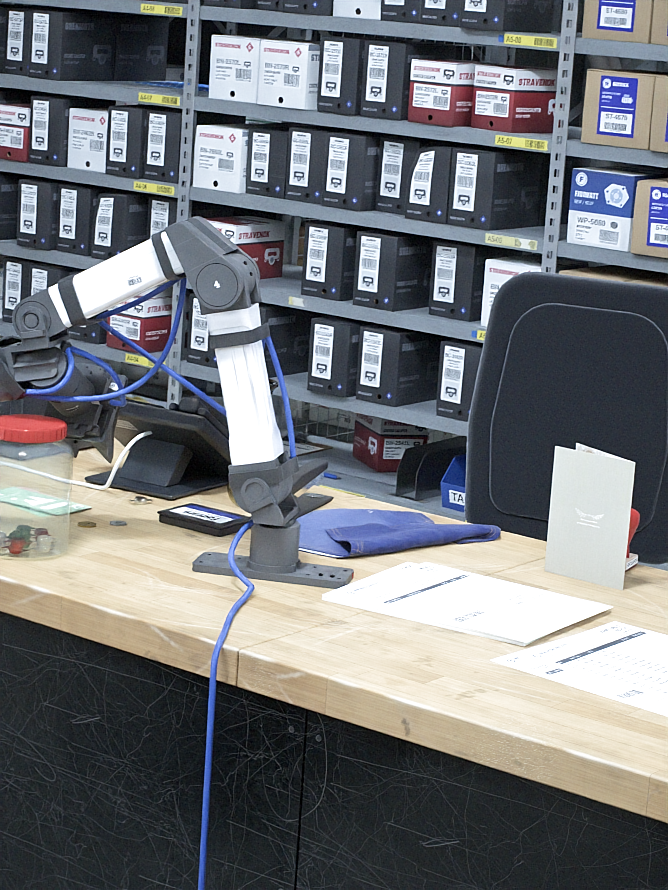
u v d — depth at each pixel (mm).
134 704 2753
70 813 2847
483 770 2440
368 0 5547
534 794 2402
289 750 2608
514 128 5316
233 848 2682
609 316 4266
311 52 5633
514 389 4346
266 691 2551
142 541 3011
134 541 3008
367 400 5652
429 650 2615
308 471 3234
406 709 2431
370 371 5634
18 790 2902
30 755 2879
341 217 5635
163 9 5909
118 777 2786
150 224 6098
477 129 5356
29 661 2858
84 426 2968
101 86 6079
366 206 5609
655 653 2657
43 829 2882
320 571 2883
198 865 2721
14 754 2898
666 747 2335
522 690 2491
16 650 2871
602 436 4286
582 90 7380
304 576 2854
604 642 2687
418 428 5937
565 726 2380
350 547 3040
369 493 5698
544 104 5367
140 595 2758
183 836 2730
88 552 2938
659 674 2577
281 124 6104
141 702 2745
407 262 5588
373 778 2536
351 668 2528
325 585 2846
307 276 5739
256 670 2556
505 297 4349
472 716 2393
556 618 2752
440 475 5705
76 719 2819
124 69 6360
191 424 3224
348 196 5609
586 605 2818
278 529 2850
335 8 5613
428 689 2473
